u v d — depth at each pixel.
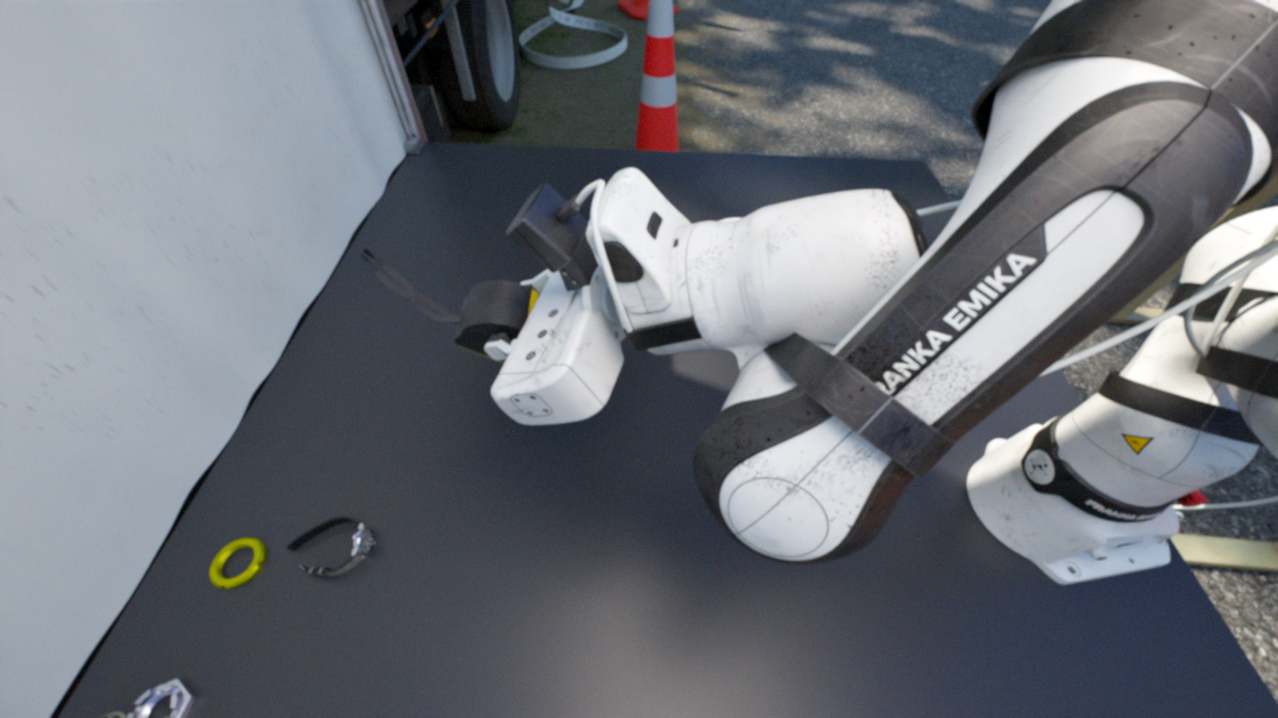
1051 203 0.166
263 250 0.711
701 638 0.520
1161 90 0.155
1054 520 0.536
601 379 0.336
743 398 0.267
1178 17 0.159
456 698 0.483
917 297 0.191
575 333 0.322
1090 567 0.566
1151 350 0.439
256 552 0.556
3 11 0.412
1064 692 0.497
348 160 0.902
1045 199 0.166
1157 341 0.435
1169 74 0.158
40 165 0.442
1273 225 0.382
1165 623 0.539
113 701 0.475
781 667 0.505
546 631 0.521
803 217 0.267
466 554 0.569
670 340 0.317
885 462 0.214
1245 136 0.151
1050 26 0.193
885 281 0.249
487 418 0.684
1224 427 0.413
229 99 0.639
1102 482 0.480
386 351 0.755
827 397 0.210
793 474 0.225
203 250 0.610
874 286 0.252
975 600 0.550
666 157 1.135
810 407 0.219
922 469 0.206
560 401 0.322
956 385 0.194
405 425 0.674
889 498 0.222
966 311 0.183
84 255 0.480
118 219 0.508
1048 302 0.175
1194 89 0.154
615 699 0.485
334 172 0.869
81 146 0.472
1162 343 0.431
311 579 0.548
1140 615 0.544
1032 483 0.543
